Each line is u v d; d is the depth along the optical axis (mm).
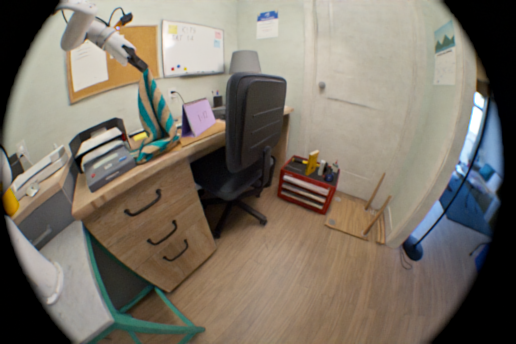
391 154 873
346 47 740
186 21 673
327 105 1070
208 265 762
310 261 768
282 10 775
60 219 174
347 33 669
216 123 686
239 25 1038
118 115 620
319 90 1044
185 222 557
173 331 213
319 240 896
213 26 876
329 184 985
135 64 293
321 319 438
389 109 756
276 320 474
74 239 167
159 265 468
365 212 1034
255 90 480
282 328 431
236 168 619
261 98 531
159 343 275
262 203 1244
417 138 637
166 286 515
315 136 1252
